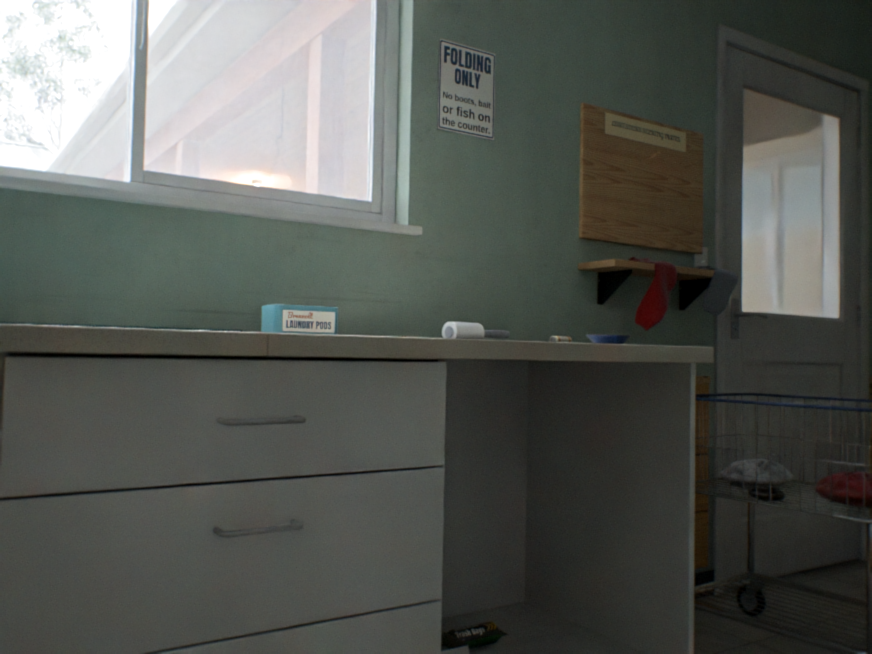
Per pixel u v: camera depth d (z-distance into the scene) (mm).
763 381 3069
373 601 1382
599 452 2126
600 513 2114
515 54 2414
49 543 1104
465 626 1981
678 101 2822
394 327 2158
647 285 2713
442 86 2258
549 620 2194
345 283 2080
